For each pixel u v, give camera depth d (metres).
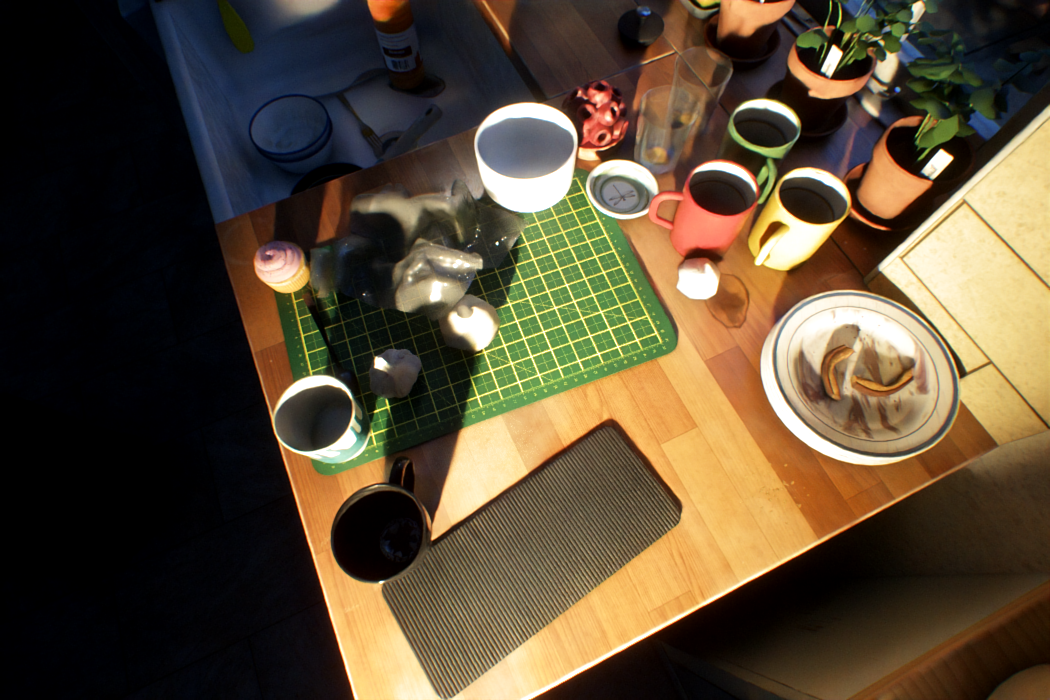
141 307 1.718
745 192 0.646
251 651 1.340
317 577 1.400
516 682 0.524
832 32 0.713
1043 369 0.520
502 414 0.626
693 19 0.867
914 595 0.742
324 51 1.186
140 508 1.397
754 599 1.201
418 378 0.642
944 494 0.708
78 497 1.209
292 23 1.111
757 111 0.687
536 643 0.536
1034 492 0.588
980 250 0.529
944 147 0.655
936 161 0.596
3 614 1.386
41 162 1.957
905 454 0.558
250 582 1.400
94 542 1.297
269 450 1.531
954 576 0.737
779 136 0.696
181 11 1.008
